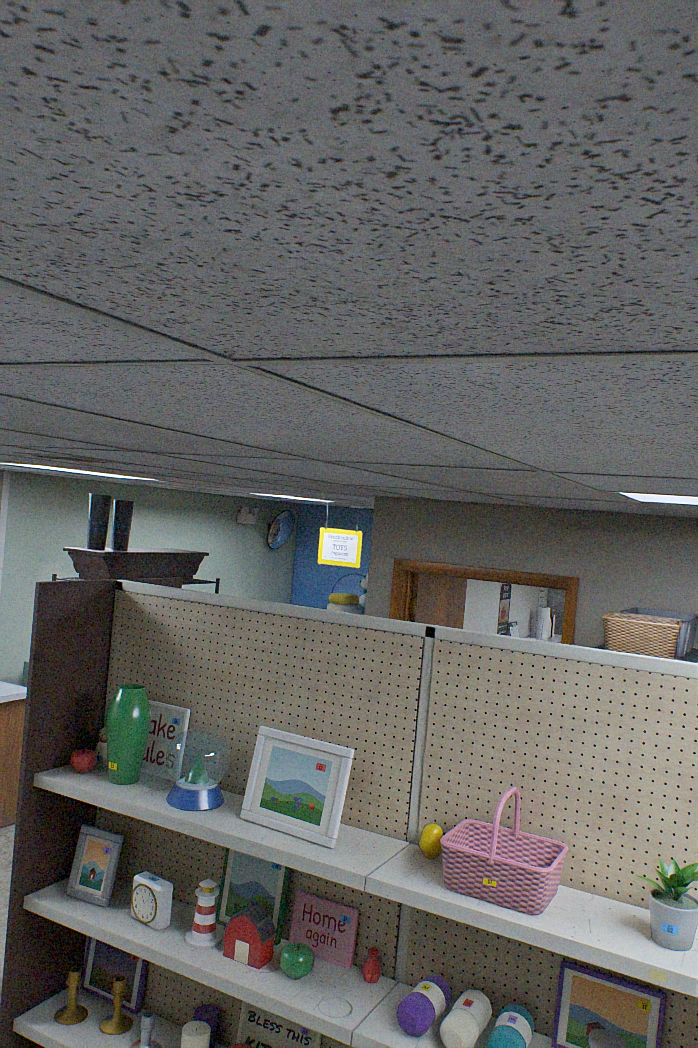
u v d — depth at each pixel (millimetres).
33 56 290
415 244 451
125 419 1569
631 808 1793
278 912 2156
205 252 498
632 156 328
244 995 1946
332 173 367
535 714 1897
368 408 1111
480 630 6175
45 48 284
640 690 1793
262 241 468
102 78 301
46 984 2395
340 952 2079
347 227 433
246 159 359
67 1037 2235
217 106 314
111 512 7257
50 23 269
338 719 2133
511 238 429
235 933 2060
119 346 829
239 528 8951
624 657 1818
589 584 4151
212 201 413
